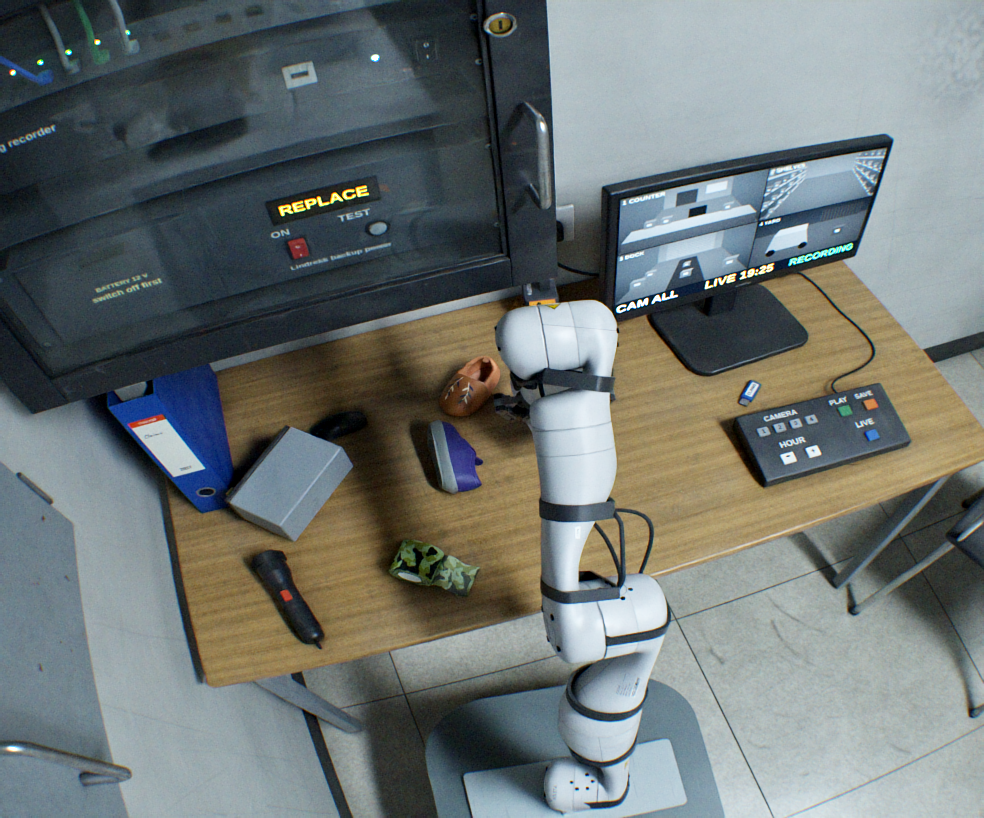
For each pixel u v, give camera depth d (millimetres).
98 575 855
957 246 1621
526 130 622
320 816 1261
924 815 1348
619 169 1178
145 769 723
